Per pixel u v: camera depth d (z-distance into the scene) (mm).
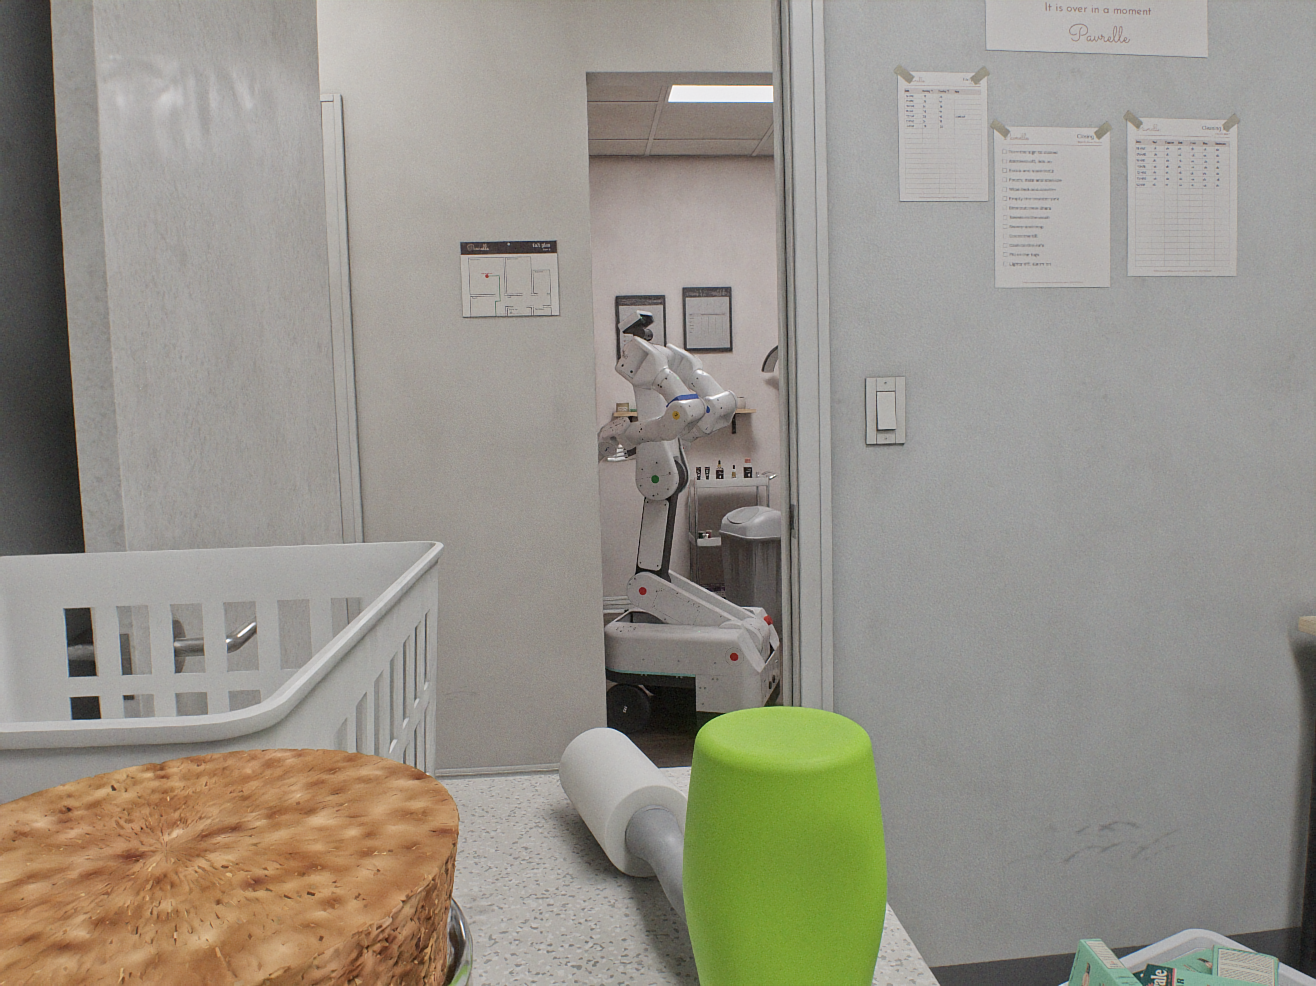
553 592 2820
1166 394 1676
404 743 480
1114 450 1677
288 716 281
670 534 3521
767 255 5369
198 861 150
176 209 886
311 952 124
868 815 310
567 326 2753
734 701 3235
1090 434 1670
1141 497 1689
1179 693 1731
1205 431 1689
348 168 2659
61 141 725
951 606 1676
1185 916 1776
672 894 426
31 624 580
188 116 921
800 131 1563
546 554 2808
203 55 966
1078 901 1752
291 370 1286
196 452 922
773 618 4696
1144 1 1607
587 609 2834
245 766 193
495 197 2702
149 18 827
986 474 1660
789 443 1663
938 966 1739
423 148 2672
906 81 1584
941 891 1725
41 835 161
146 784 184
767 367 5339
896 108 1588
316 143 1469
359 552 597
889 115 1588
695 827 319
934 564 1666
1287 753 1764
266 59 1199
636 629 3376
